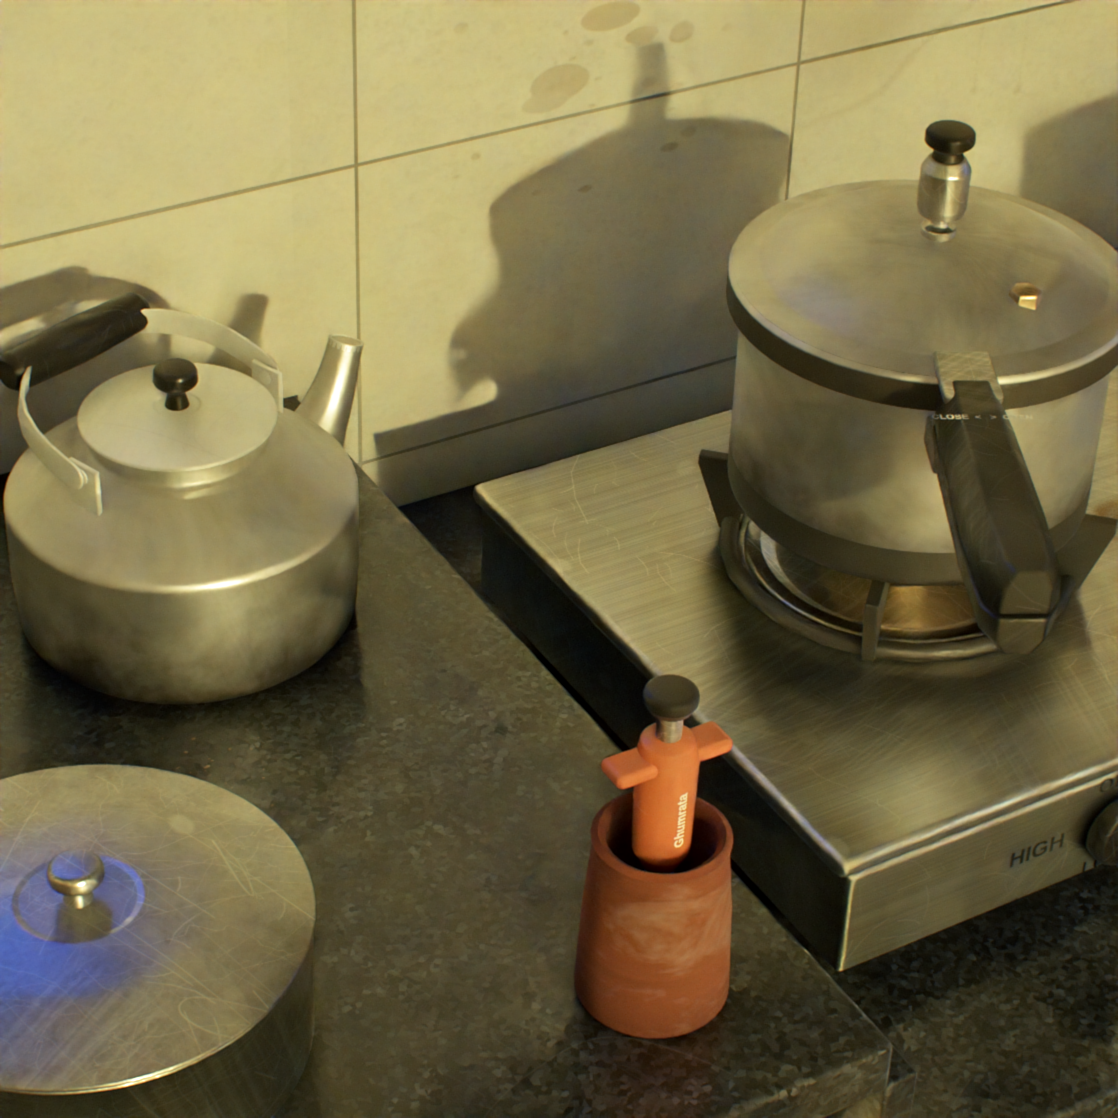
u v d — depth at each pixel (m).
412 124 1.501
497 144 1.538
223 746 1.295
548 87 1.536
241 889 1.106
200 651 1.294
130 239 1.445
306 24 1.431
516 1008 1.157
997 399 1.240
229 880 1.109
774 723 1.324
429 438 1.629
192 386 1.301
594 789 1.278
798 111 1.644
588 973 1.143
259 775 1.279
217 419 1.307
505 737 1.308
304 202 1.490
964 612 1.403
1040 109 1.752
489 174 1.547
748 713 1.329
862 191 1.378
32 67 1.361
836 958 1.282
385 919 1.200
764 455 1.349
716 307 1.695
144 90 1.401
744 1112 1.116
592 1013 1.150
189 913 1.089
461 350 1.605
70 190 1.410
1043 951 1.341
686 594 1.410
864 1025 1.155
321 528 1.309
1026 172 1.776
